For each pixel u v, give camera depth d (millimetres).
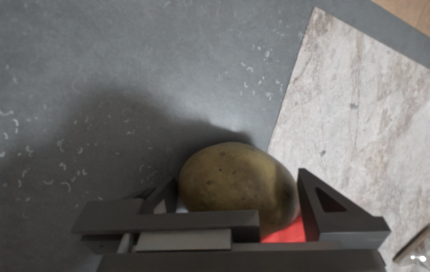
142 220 94
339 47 199
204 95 175
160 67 162
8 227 157
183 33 161
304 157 215
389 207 265
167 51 161
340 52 200
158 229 91
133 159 171
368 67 213
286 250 76
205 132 182
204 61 170
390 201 264
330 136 218
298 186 142
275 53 184
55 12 138
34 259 166
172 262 79
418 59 229
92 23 145
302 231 208
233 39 172
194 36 164
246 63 179
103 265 82
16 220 157
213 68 173
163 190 129
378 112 228
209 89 175
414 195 274
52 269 172
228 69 176
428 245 282
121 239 100
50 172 157
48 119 150
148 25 154
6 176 150
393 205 267
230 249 82
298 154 212
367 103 222
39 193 158
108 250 108
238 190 127
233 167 132
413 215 282
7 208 154
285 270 71
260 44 179
